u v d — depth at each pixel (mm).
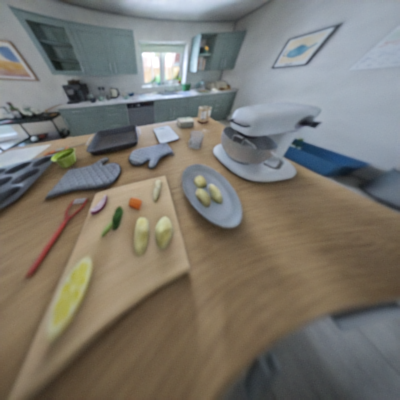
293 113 458
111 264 327
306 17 1734
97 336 286
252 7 2117
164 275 309
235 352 277
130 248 342
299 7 1787
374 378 777
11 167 640
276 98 1984
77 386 268
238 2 1882
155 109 2198
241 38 2359
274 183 525
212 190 450
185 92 2517
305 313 313
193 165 554
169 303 298
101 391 263
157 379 263
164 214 397
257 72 2185
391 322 886
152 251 335
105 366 272
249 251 357
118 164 606
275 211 439
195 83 2607
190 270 325
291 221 423
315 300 326
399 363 816
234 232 381
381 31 1423
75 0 1677
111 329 288
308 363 757
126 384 263
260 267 341
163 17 2038
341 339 814
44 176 597
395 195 1334
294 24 1809
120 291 301
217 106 2626
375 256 400
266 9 2072
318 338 799
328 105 1623
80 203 464
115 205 429
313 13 1696
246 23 2329
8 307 331
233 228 388
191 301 300
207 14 2072
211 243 359
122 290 301
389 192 1349
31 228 429
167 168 586
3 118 1973
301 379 735
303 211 452
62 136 2198
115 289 303
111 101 1974
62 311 278
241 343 281
